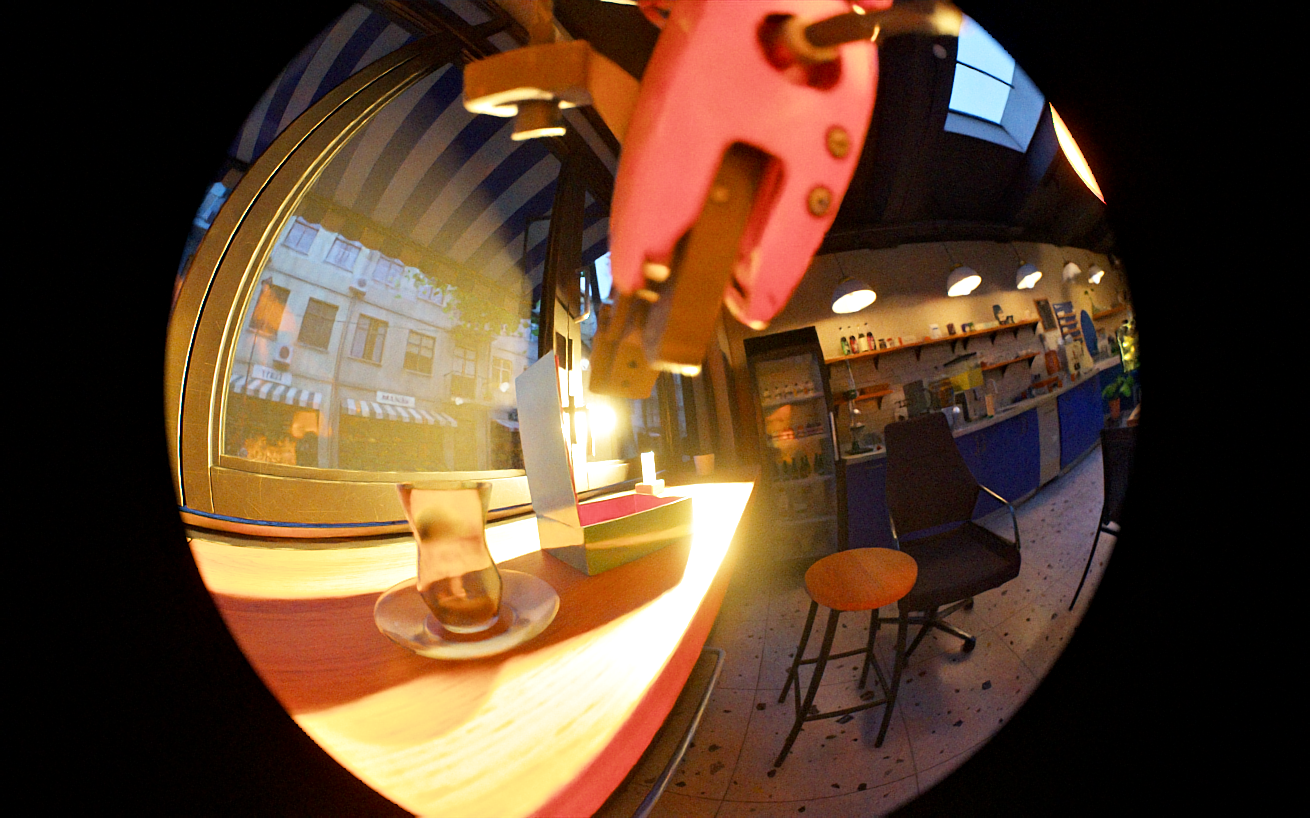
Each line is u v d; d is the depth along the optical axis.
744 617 1.292
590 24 0.571
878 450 1.609
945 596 0.411
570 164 0.677
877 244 2.127
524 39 0.416
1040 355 0.991
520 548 0.250
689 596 0.148
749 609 1.372
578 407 0.565
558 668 0.078
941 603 0.404
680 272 0.057
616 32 0.651
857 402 2.168
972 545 0.531
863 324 2.233
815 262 2.515
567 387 0.559
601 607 0.140
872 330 2.185
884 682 0.302
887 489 1.030
